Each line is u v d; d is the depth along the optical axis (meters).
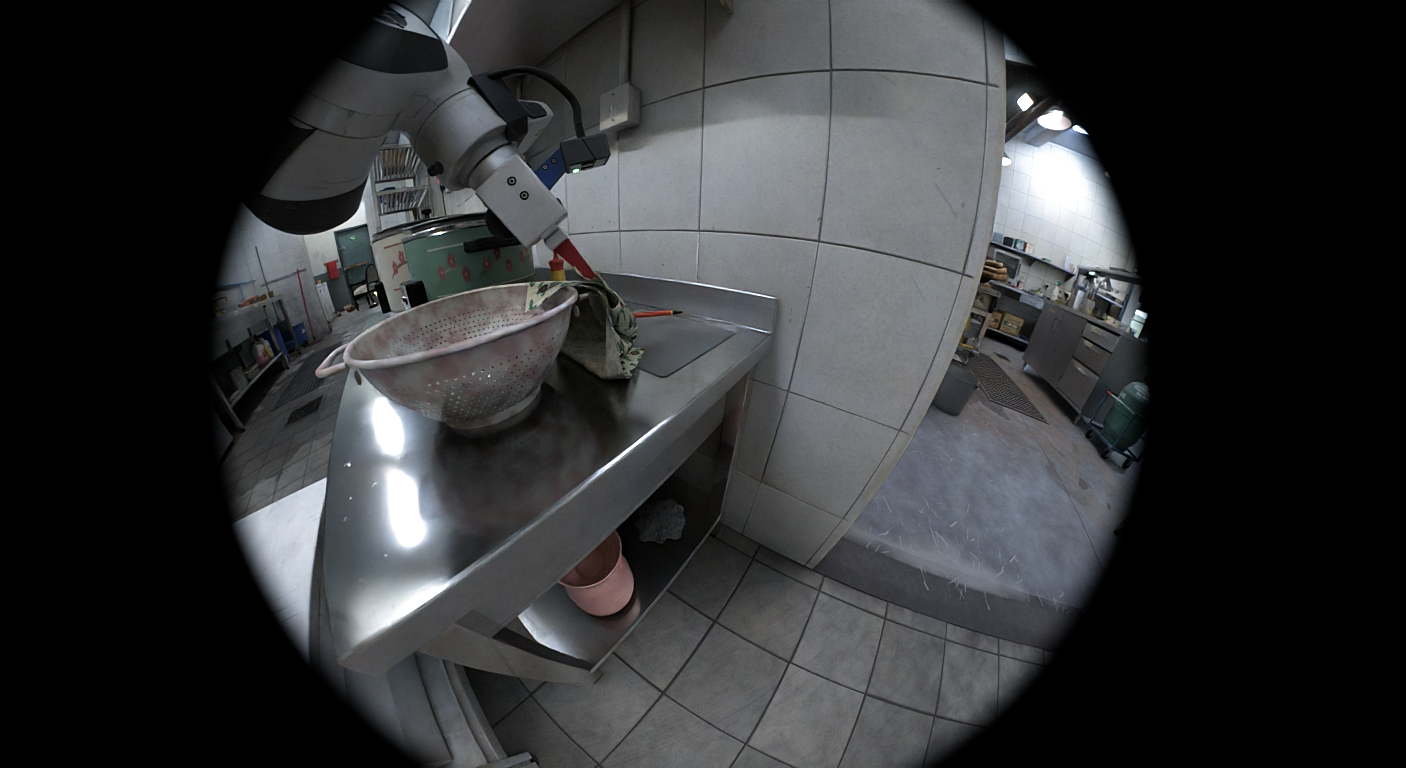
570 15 0.277
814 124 0.258
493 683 0.305
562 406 0.237
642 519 0.588
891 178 0.238
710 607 0.522
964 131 0.155
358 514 0.107
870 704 0.269
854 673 0.339
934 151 0.190
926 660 0.310
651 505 0.604
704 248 0.438
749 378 0.429
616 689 0.349
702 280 0.467
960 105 0.142
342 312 3.928
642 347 0.354
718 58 0.268
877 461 0.393
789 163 0.303
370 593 0.071
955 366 1.222
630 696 0.339
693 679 0.376
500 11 0.214
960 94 0.134
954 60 0.114
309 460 0.651
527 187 0.178
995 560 0.458
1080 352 0.933
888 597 0.479
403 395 0.133
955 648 0.304
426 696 0.178
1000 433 0.982
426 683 0.199
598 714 0.298
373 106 0.064
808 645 0.419
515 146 0.175
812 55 0.206
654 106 0.362
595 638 0.359
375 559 0.088
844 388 0.389
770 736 0.257
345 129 0.061
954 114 0.152
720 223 0.402
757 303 0.408
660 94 0.345
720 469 0.551
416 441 0.178
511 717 0.254
